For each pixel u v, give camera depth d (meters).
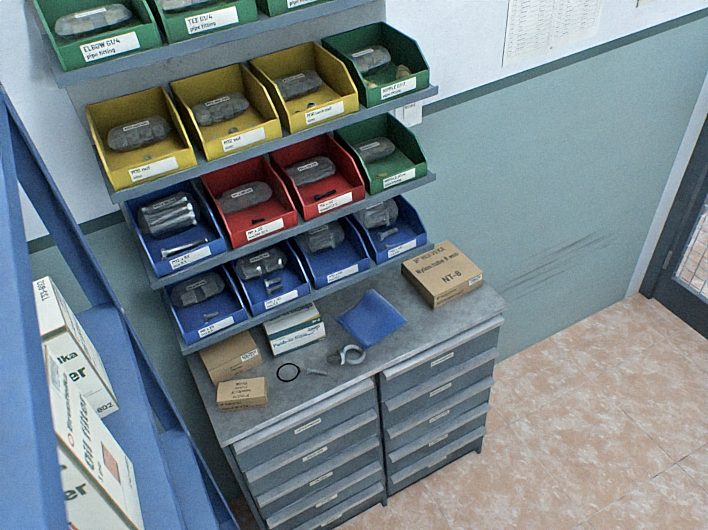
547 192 1.809
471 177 1.601
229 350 1.387
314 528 1.779
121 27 0.888
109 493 0.535
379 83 1.116
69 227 0.769
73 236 0.779
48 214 0.745
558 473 2.010
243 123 1.047
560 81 1.536
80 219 1.138
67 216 0.723
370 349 1.436
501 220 1.785
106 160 0.945
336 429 1.470
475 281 1.533
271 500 1.504
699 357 2.303
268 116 1.027
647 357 2.322
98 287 0.846
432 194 1.568
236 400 1.310
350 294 1.577
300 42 1.112
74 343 0.631
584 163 1.808
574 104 1.618
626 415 2.147
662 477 1.972
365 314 1.507
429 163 1.492
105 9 0.883
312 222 1.144
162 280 1.059
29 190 0.715
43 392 0.330
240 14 0.850
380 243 1.382
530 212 1.831
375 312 1.494
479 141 1.530
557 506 1.929
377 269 1.323
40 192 0.723
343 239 1.403
